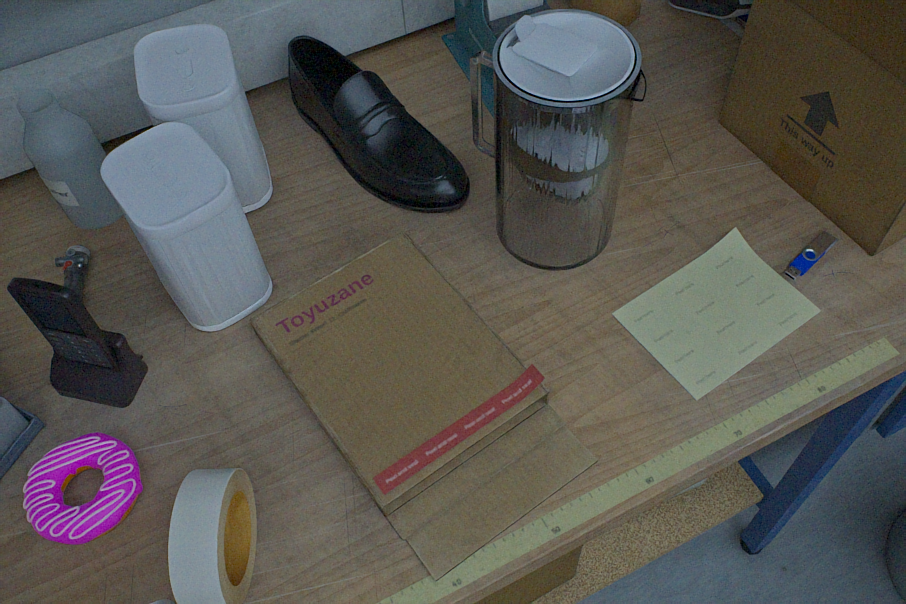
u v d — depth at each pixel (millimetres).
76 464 770
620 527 1432
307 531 753
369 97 946
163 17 985
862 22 752
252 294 867
